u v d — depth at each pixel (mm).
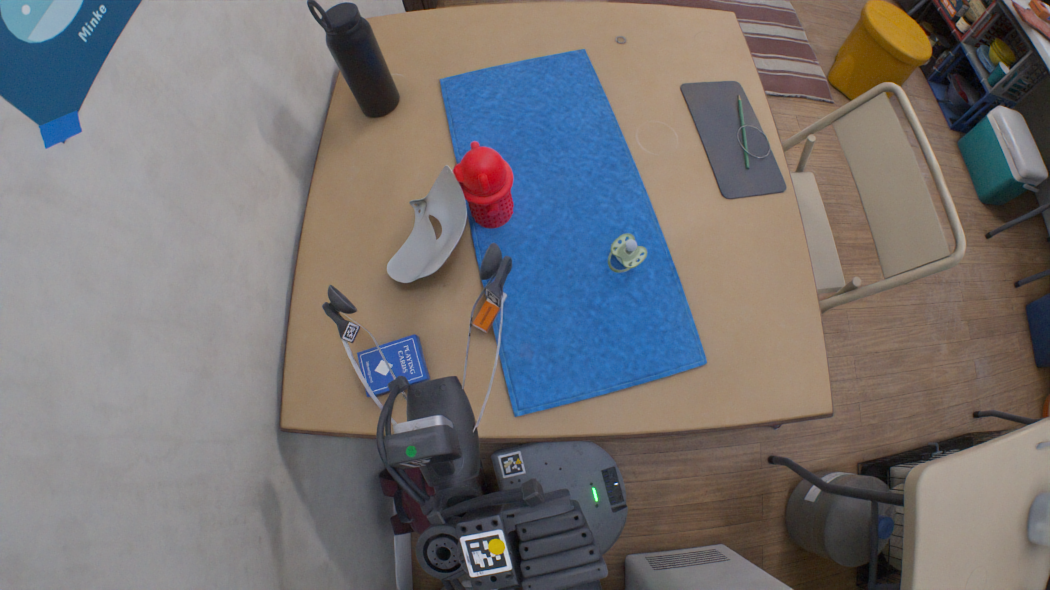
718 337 619
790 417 581
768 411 585
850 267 1402
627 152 709
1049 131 1348
